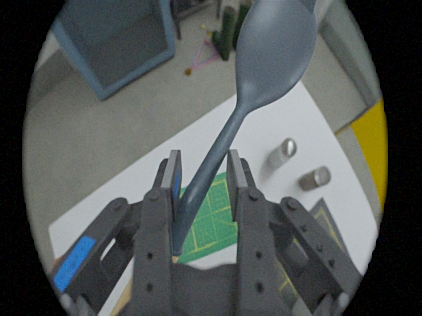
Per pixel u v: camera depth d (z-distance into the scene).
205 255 0.355
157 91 1.313
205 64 1.381
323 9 1.260
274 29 0.110
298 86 0.468
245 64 0.124
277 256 0.083
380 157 0.505
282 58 0.113
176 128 1.238
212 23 1.503
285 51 0.111
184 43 1.437
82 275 0.055
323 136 0.431
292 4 0.103
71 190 1.112
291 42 0.109
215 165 0.111
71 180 1.130
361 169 1.178
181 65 1.377
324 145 0.424
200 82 1.338
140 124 1.242
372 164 0.544
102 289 0.065
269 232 0.061
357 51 1.186
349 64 1.365
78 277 0.053
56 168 1.149
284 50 0.112
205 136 0.425
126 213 0.076
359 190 0.395
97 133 1.221
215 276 0.056
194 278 0.055
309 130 0.434
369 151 0.548
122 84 1.246
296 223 0.070
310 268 0.062
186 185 0.394
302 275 0.067
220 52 1.373
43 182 1.119
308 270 0.064
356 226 0.372
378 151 0.510
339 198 0.390
